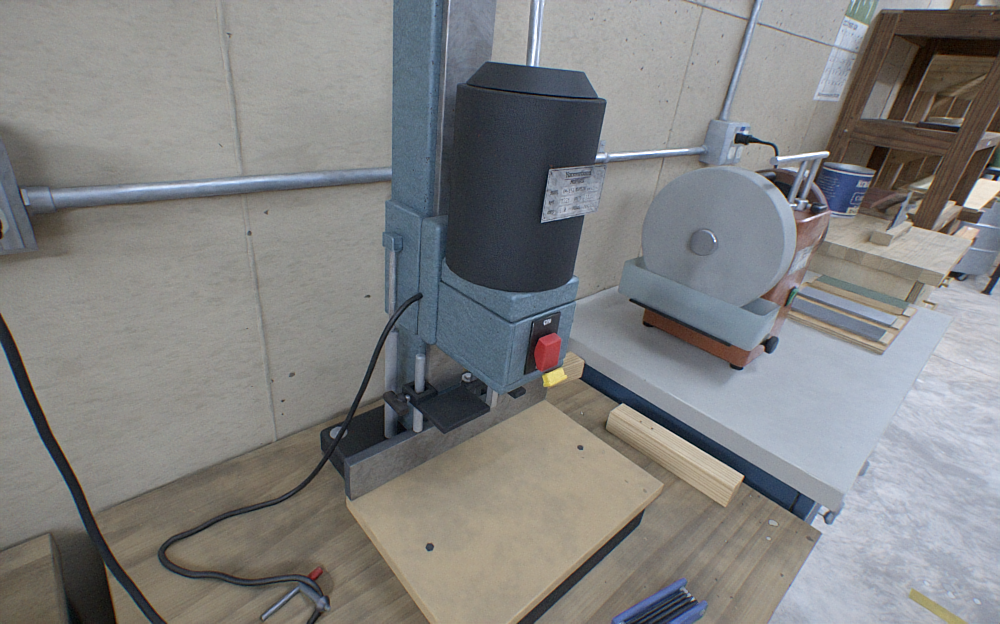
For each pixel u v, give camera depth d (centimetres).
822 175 175.2
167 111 48.4
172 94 48.2
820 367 94.7
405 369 66.2
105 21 42.9
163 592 51.2
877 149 241.1
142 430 59.6
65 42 41.8
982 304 379.2
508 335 46.5
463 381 82.8
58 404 52.5
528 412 74.3
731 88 119.9
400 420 71.2
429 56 47.2
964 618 143.3
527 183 40.8
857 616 140.7
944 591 150.7
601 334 98.1
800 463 69.6
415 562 50.7
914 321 119.2
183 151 50.7
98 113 45.1
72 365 51.9
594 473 64.3
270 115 54.8
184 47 47.3
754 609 55.7
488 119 39.6
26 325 47.9
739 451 75.0
